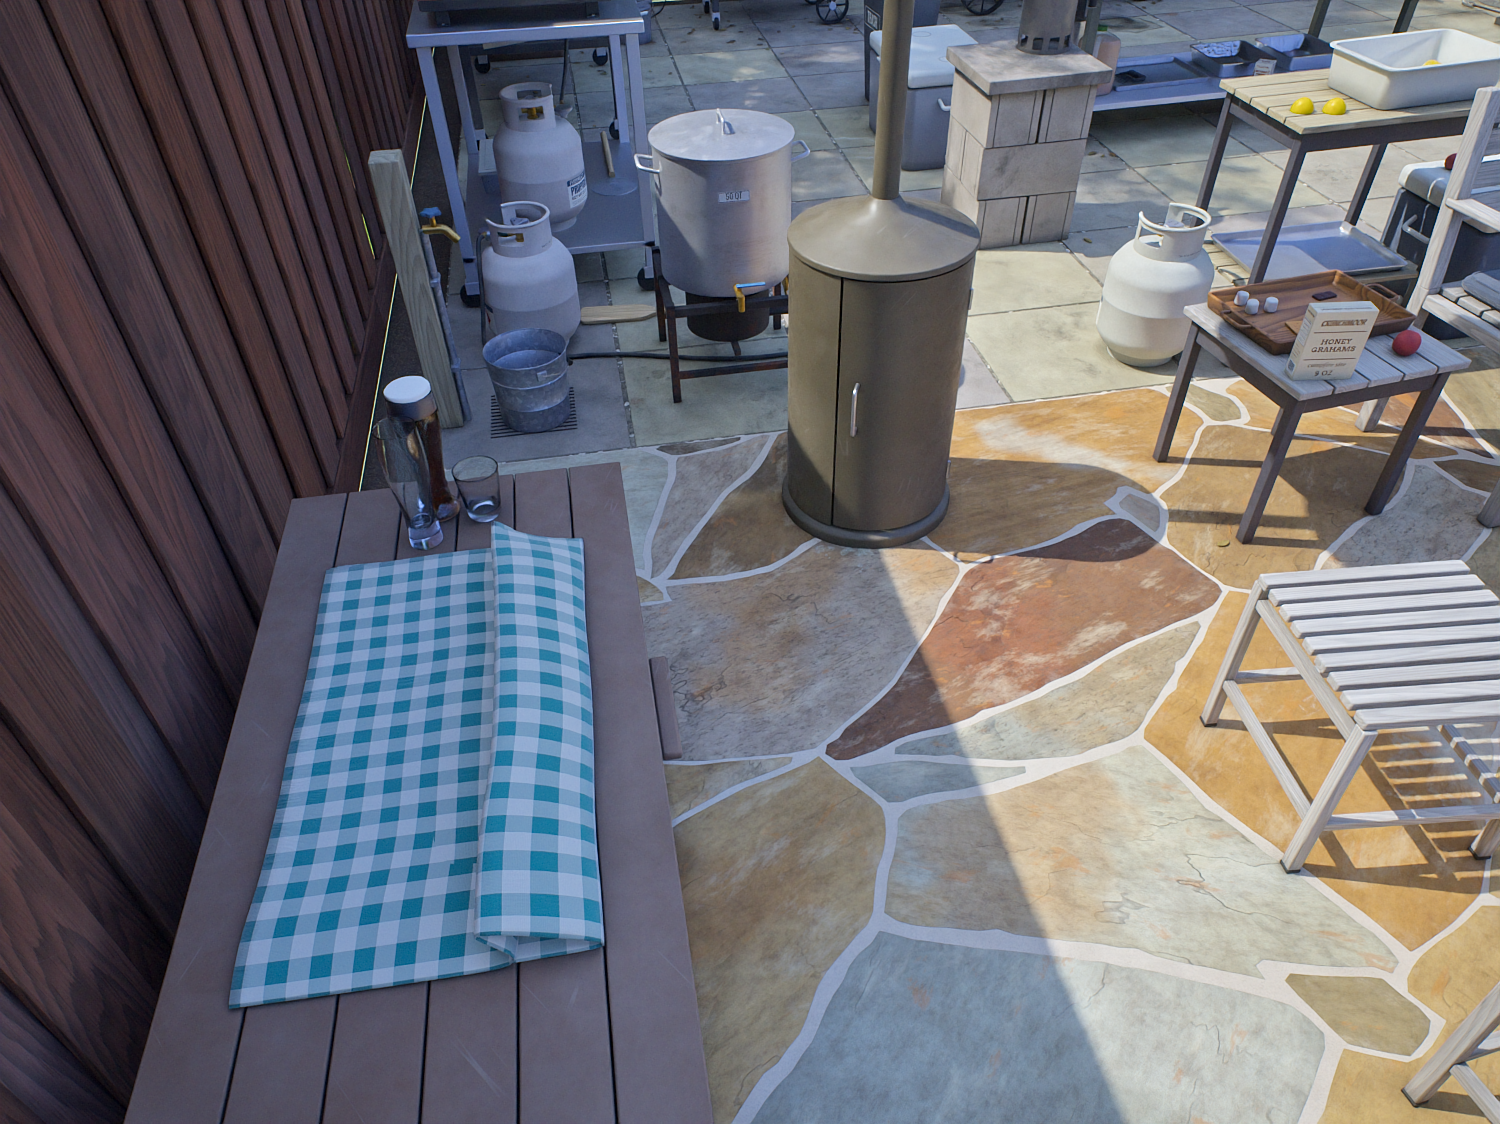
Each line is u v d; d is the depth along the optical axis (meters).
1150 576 2.606
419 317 2.945
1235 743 2.205
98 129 1.685
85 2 1.686
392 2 4.962
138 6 1.896
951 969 1.841
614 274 3.972
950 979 1.828
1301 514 2.776
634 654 1.608
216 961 1.246
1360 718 1.715
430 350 3.015
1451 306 2.721
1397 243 3.510
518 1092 1.136
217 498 1.923
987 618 2.507
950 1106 1.672
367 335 3.341
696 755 2.212
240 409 2.111
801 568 2.662
